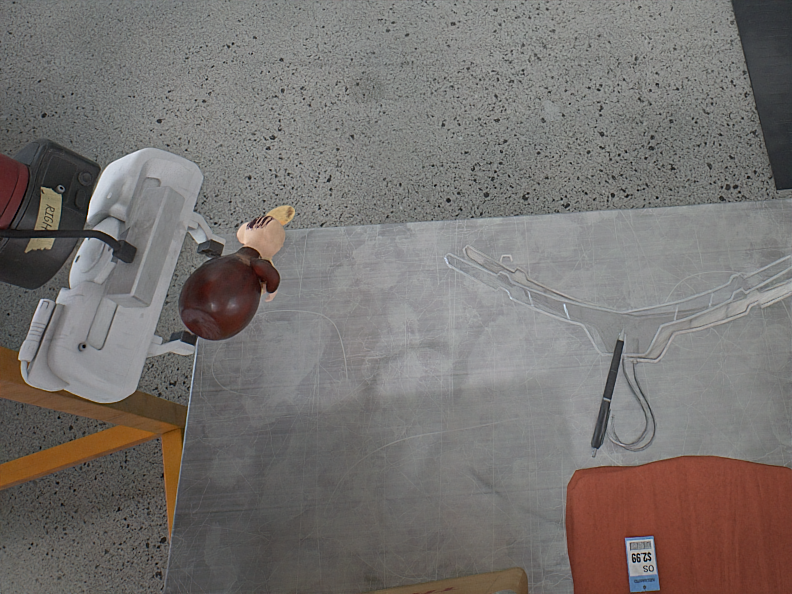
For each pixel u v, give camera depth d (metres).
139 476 1.607
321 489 0.931
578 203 1.869
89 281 0.675
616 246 1.063
